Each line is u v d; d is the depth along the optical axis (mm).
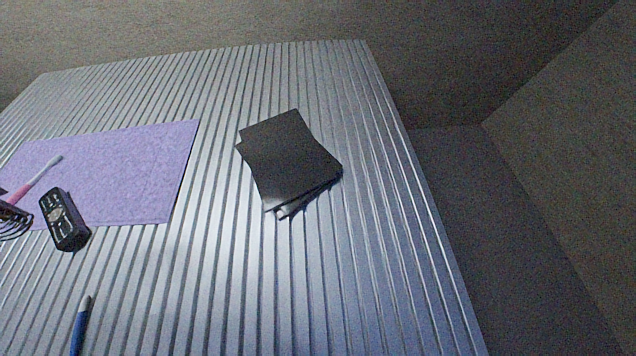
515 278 933
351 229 332
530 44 854
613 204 778
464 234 1054
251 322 263
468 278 941
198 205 356
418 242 319
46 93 537
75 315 261
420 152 1341
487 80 1055
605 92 765
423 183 375
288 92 515
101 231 323
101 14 537
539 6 691
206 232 332
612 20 703
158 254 306
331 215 345
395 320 266
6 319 249
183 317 263
